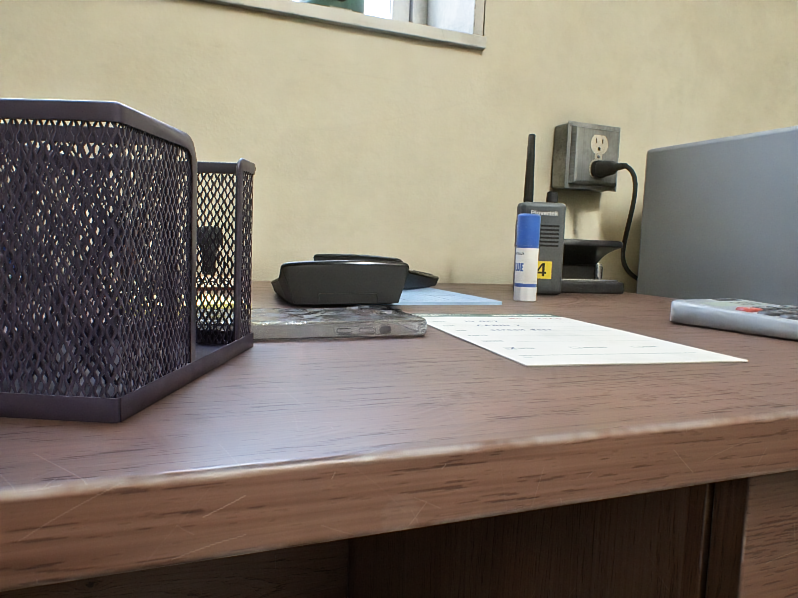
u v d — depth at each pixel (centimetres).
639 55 108.1
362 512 17.8
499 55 97.8
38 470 15.6
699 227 88.2
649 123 110.4
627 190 109.9
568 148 99.5
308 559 75.1
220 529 16.3
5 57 73.1
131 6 77.6
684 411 23.9
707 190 87.0
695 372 31.8
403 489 18.2
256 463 16.7
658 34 109.3
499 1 96.9
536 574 41.0
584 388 27.2
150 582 68.3
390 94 91.5
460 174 97.1
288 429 19.7
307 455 17.4
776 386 29.2
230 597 71.9
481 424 21.1
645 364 33.5
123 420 19.9
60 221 19.3
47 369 19.7
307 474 17.0
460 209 97.7
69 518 14.9
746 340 44.6
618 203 109.4
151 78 79.2
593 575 35.9
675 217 92.2
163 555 15.8
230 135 83.5
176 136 23.1
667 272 93.5
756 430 23.8
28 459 16.3
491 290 84.5
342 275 55.2
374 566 68.9
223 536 16.3
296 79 86.1
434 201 95.9
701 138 115.3
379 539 67.5
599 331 45.5
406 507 18.3
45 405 19.7
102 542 15.2
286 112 86.0
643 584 32.3
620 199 109.5
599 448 20.9
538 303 67.6
